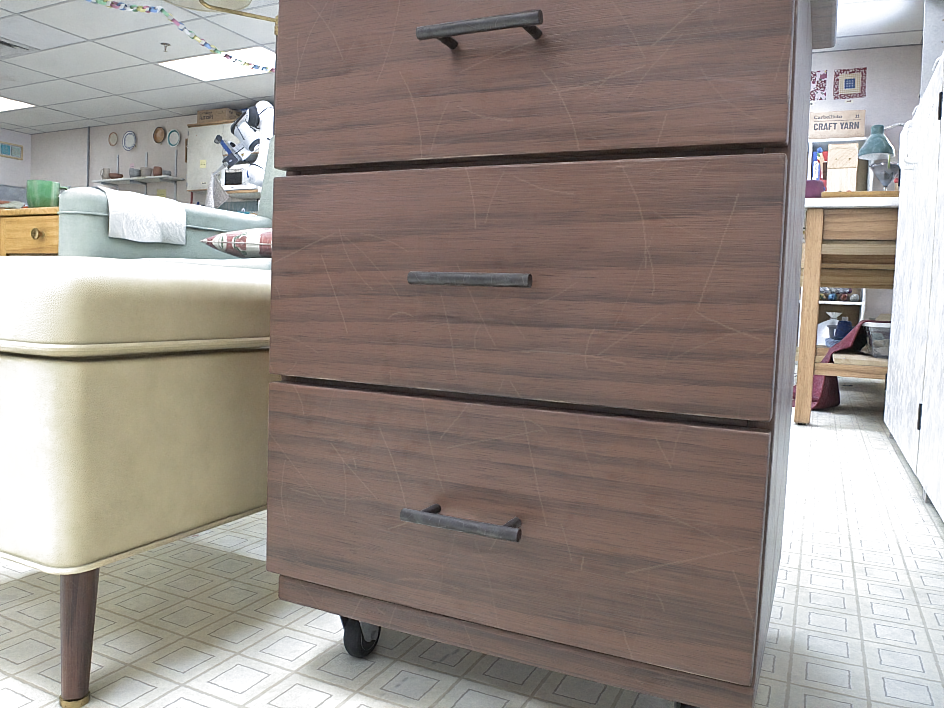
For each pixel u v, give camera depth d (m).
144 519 0.673
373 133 0.610
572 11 0.533
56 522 0.607
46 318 0.592
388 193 0.607
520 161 0.576
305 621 0.825
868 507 1.400
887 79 5.211
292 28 0.642
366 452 0.627
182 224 1.877
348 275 0.627
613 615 0.539
